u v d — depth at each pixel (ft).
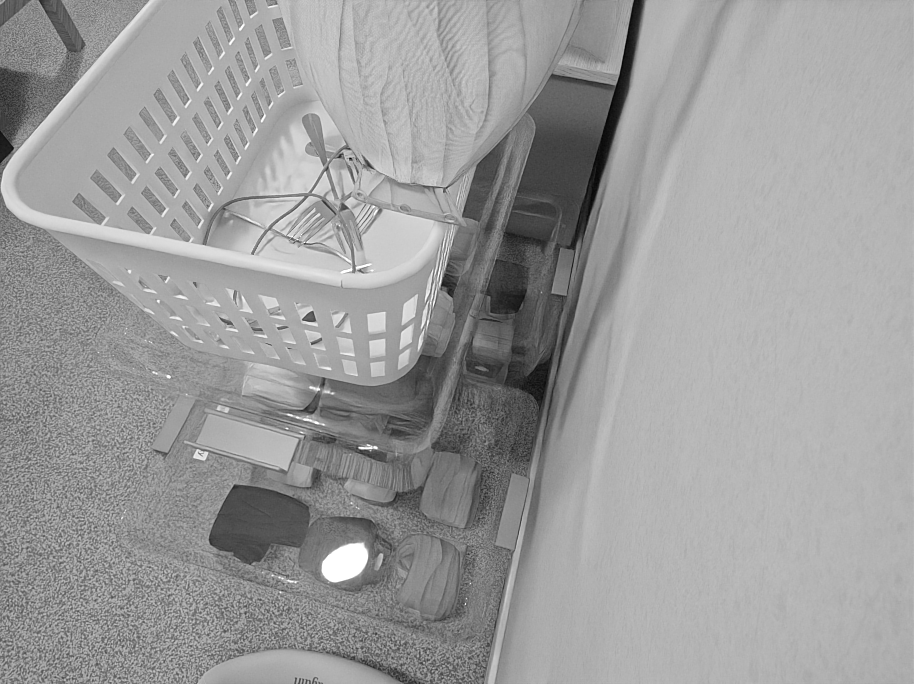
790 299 0.580
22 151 1.494
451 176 1.228
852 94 0.551
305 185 2.440
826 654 0.395
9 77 5.638
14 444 3.793
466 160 1.188
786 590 0.464
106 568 3.427
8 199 1.410
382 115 1.145
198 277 1.494
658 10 2.670
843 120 0.557
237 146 2.375
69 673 3.156
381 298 1.423
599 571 1.155
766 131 0.772
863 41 0.554
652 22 2.832
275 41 2.465
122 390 4.005
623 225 2.086
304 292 1.436
